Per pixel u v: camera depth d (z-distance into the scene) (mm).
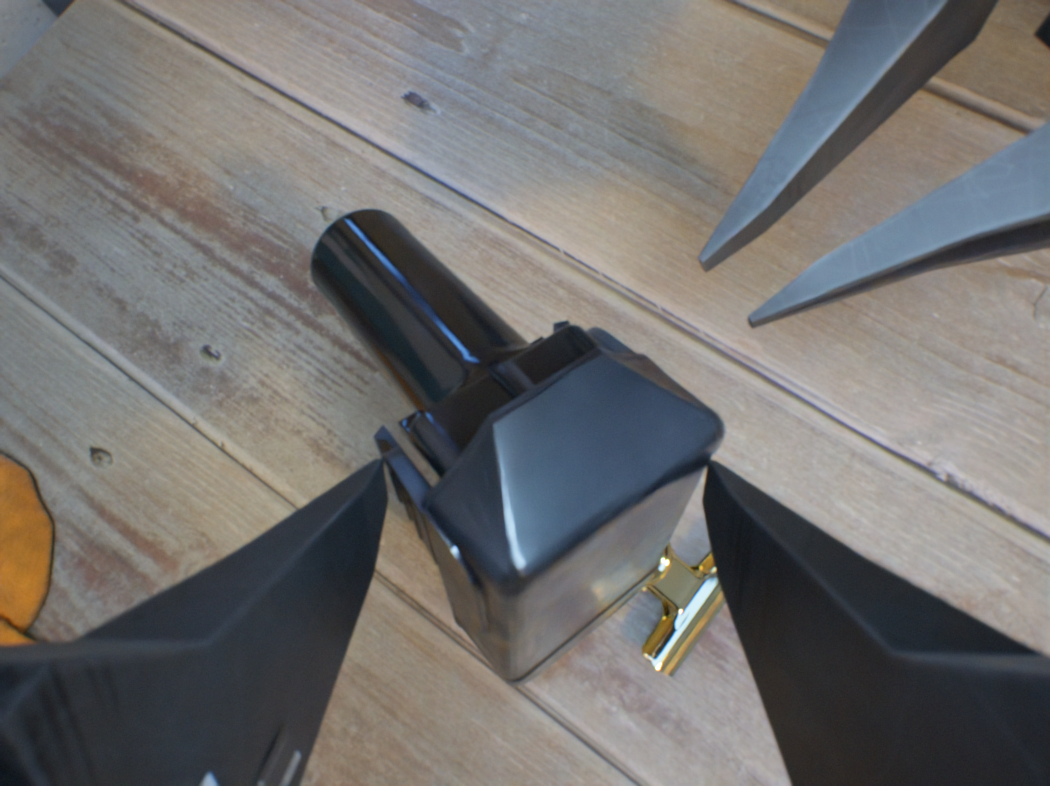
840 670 79
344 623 107
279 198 279
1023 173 100
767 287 243
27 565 240
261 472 248
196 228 280
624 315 247
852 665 76
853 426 226
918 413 225
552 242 258
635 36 279
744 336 239
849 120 115
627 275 251
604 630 218
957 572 210
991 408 222
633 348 243
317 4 305
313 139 285
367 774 215
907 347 231
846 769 79
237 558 90
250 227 277
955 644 70
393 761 215
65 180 296
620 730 210
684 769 205
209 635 73
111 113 303
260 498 245
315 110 289
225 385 259
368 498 115
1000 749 55
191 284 273
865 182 249
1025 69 254
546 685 216
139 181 291
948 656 66
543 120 274
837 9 271
